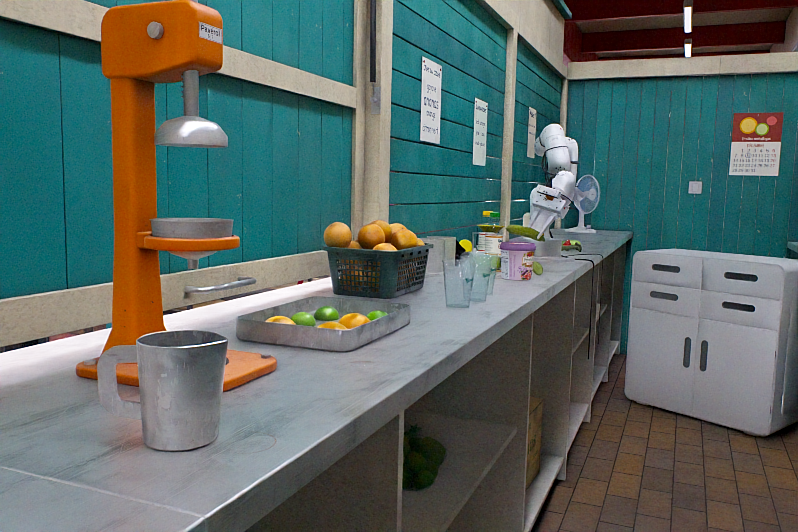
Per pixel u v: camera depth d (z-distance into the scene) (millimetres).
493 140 3435
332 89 1909
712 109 4783
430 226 2671
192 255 973
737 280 3485
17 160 1046
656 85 4905
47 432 768
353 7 2022
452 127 2836
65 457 700
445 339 1291
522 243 2201
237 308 1561
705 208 4862
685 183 4895
